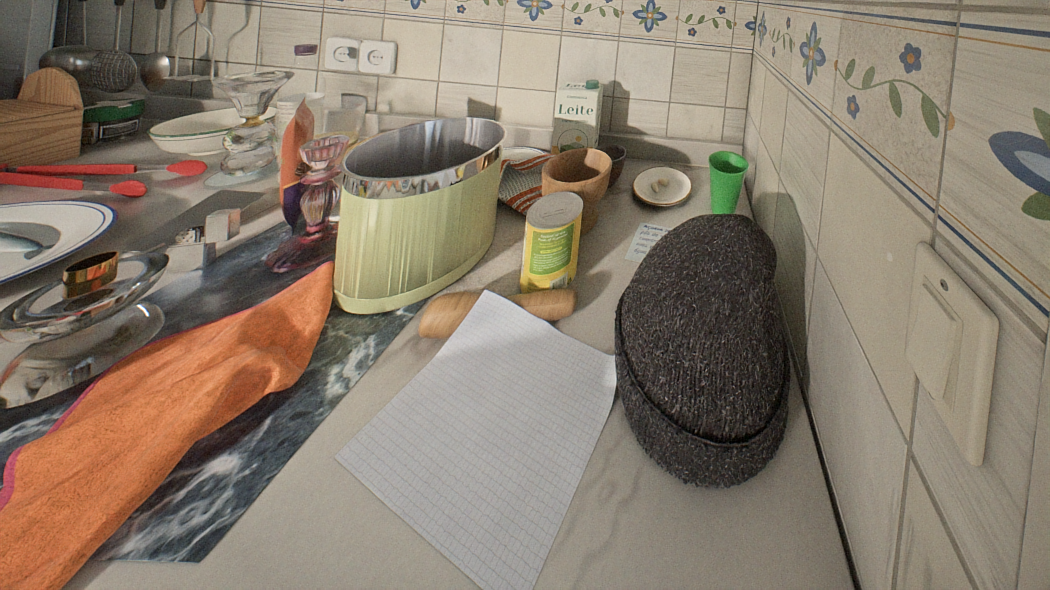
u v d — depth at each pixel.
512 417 0.296
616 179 0.651
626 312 0.334
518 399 0.309
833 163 0.334
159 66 0.665
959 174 0.184
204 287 0.380
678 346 0.278
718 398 0.269
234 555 0.215
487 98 0.769
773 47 0.610
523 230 0.517
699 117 0.790
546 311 0.376
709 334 0.272
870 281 0.254
